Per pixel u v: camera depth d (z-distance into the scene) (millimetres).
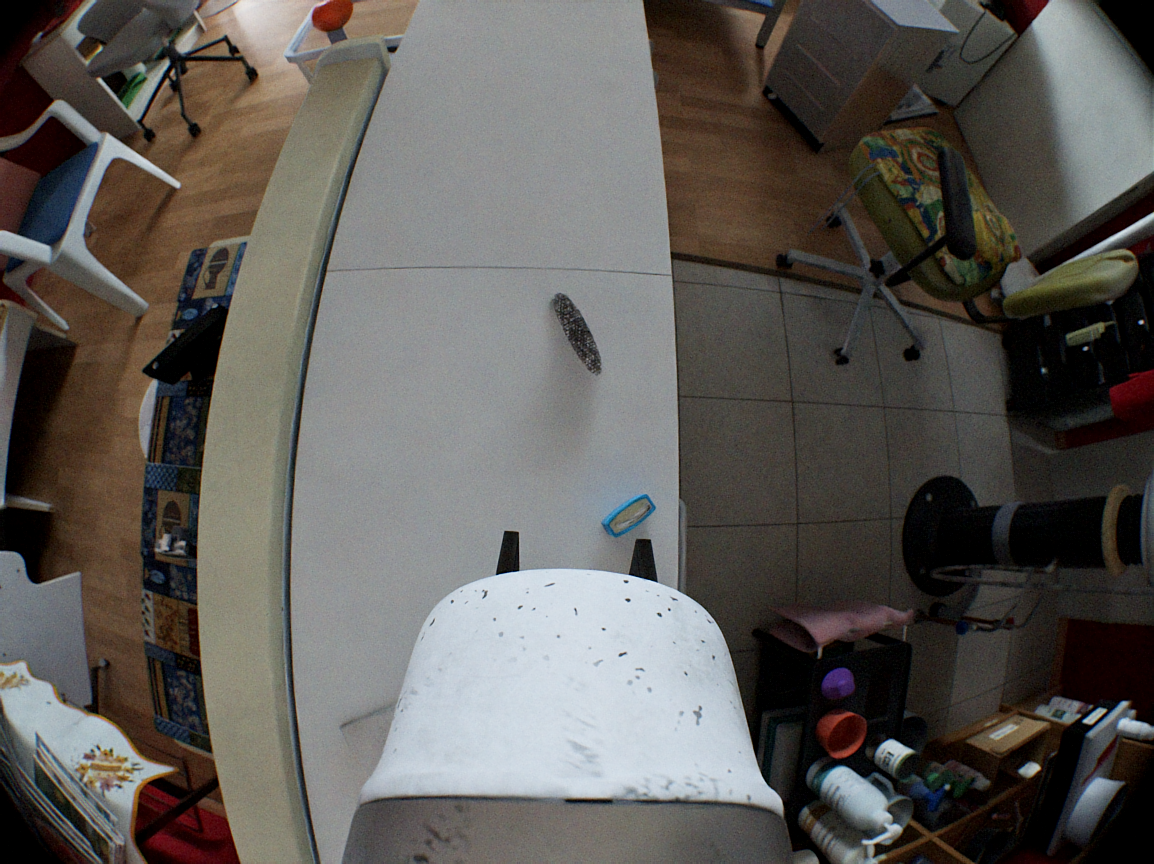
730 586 1108
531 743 61
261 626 295
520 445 354
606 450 356
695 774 58
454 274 378
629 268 387
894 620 803
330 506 337
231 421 324
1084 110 787
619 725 65
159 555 622
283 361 335
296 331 346
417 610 326
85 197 813
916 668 1076
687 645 85
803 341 1245
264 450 321
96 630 952
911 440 1208
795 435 1190
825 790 660
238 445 321
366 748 293
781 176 1361
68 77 840
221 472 316
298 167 372
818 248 1312
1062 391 975
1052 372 1026
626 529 319
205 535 305
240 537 307
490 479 348
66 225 770
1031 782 580
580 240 390
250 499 313
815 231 1324
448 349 365
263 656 291
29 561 957
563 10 460
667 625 87
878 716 766
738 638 1083
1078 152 891
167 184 1266
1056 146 993
